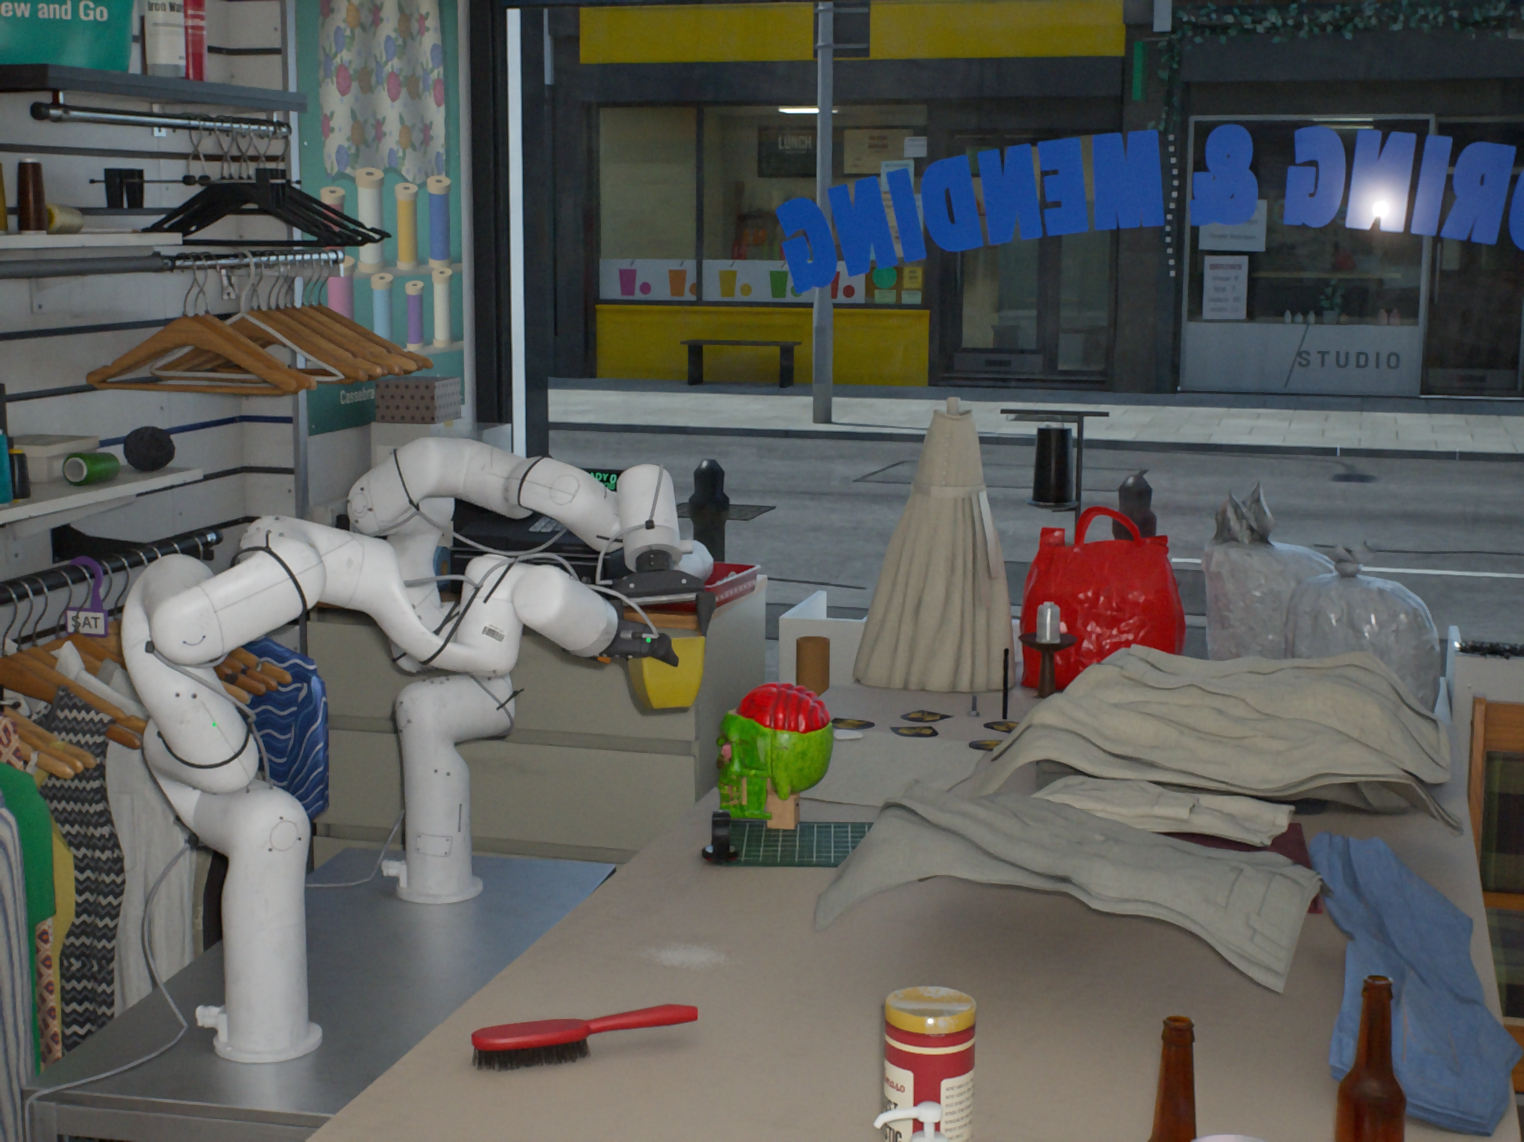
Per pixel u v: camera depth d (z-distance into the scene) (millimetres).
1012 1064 2322
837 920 2792
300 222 3646
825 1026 2428
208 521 4104
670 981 2568
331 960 2830
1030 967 2621
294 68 4089
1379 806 3277
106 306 3737
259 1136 2369
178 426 3983
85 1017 3102
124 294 3789
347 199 4321
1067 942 2712
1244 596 4289
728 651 4196
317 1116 2349
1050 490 4474
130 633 2386
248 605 2296
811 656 4304
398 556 3086
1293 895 2279
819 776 3173
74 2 3263
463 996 2702
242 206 4139
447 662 2447
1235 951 2237
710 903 2859
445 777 3051
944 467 4245
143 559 3352
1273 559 4284
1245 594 4287
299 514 4207
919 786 2547
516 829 4146
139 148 3813
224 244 3670
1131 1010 2481
